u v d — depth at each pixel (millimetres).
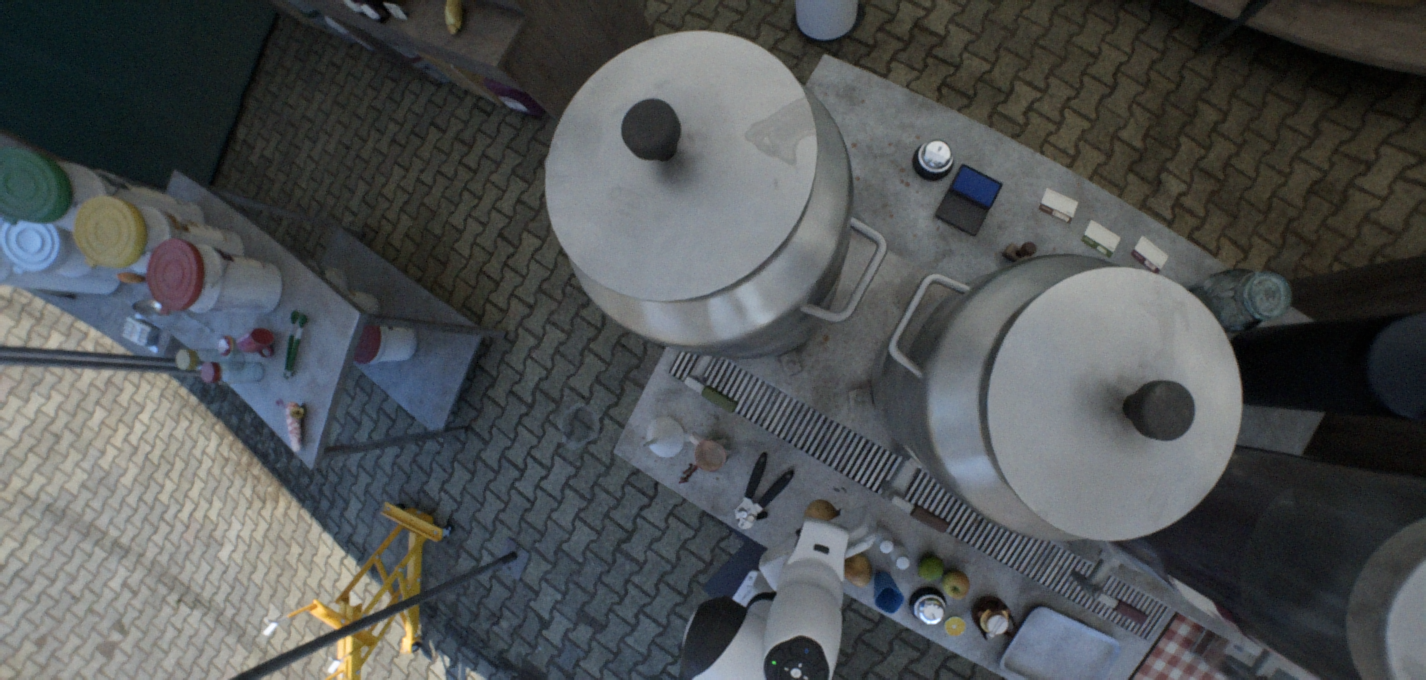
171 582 2480
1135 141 1576
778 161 265
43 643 2626
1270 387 691
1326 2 1293
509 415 1994
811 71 1774
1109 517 256
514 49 1220
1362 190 1437
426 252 2072
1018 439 265
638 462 1071
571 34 1380
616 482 1912
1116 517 255
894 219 901
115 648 2548
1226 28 1389
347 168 2183
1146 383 227
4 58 1847
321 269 1794
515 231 1985
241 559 2371
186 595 2458
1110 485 251
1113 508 254
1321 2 1294
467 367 1834
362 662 1694
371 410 2140
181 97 2135
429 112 2080
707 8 1841
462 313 2033
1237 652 811
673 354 1056
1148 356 245
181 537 2467
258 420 2320
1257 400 739
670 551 1878
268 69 2310
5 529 2676
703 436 1046
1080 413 252
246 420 2342
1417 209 1413
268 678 2345
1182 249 809
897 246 901
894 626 1738
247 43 2236
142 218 1071
